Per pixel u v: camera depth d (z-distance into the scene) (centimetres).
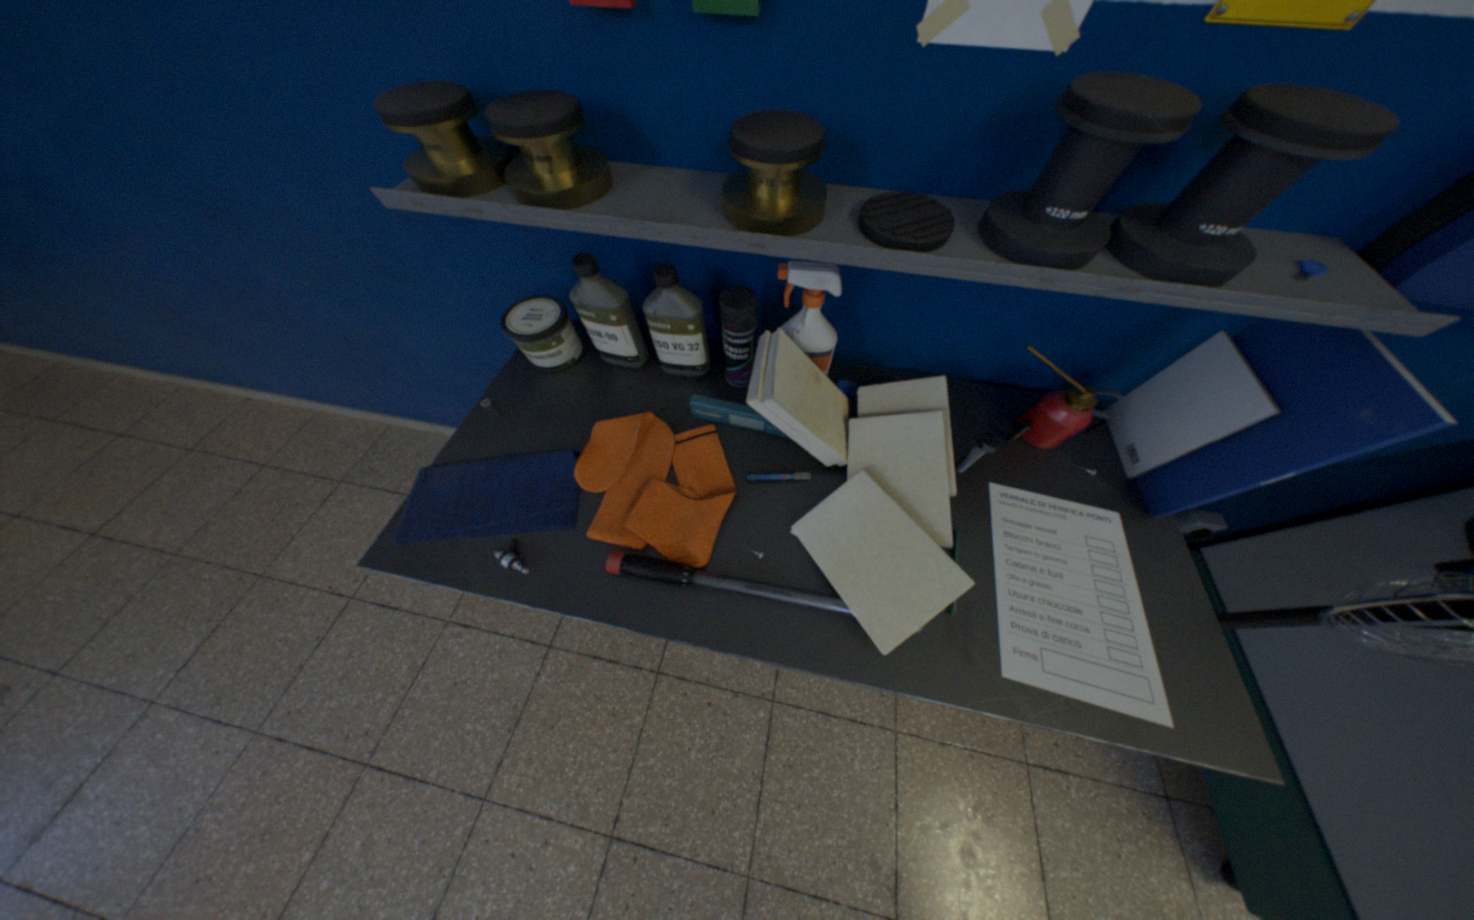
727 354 67.6
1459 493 72.7
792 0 37.7
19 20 54.2
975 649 50.6
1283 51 34.5
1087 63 37.4
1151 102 31.3
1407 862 71.4
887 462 58.3
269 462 162.1
